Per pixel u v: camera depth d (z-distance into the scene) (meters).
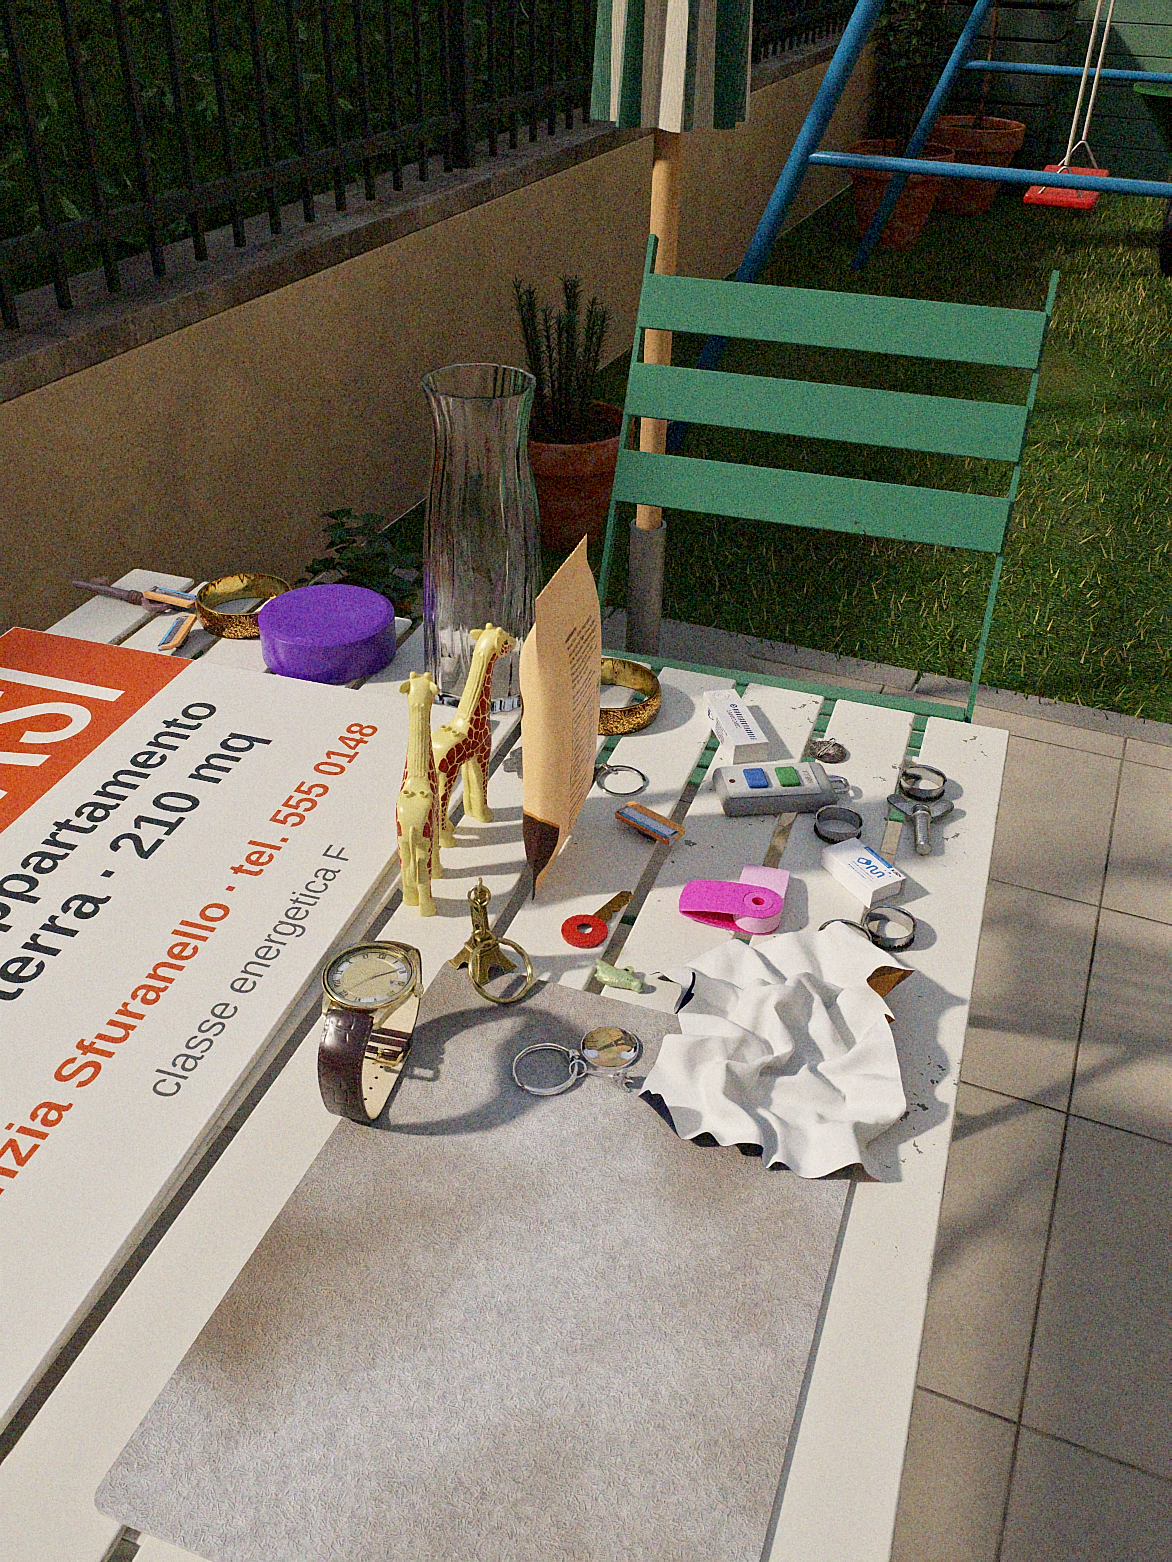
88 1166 0.548
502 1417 0.468
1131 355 3.926
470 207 2.809
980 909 0.707
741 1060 0.597
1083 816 1.995
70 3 1.828
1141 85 4.608
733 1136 0.565
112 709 0.837
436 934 0.681
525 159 3.027
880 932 0.690
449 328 2.848
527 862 0.732
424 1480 0.449
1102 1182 1.436
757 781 0.773
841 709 0.872
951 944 0.684
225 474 2.247
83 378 1.890
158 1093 0.581
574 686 0.643
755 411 1.361
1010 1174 1.443
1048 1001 1.666
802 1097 0.586
